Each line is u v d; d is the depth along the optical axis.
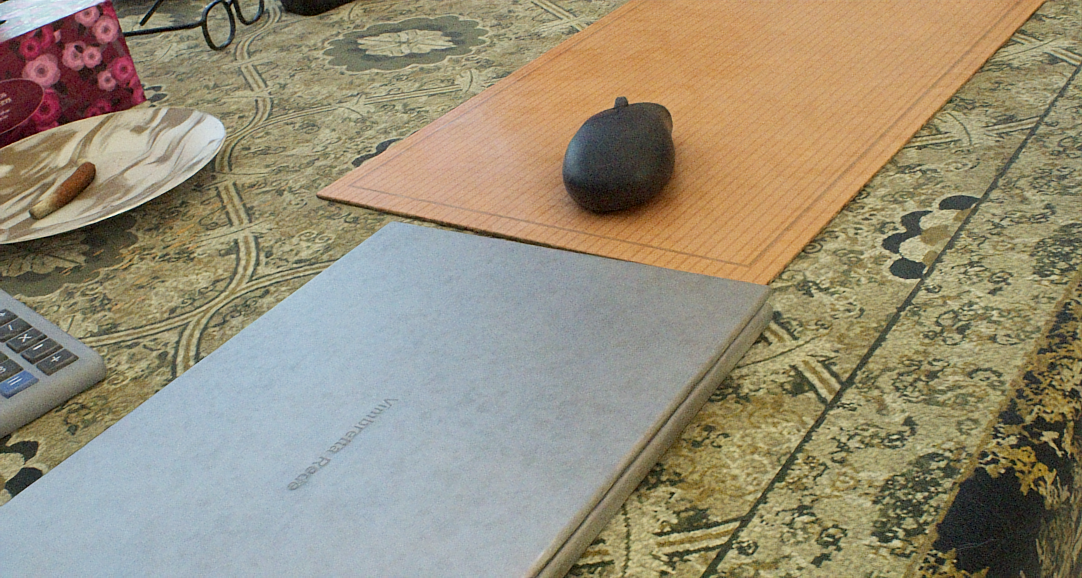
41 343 0.603
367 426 0.484
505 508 0.425
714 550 0.418
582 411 0.467
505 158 0.734
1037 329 0.487
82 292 0.685
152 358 0.605
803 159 0.661
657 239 0.612
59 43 0.903
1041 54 0.737
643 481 0.457
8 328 0.620
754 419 0.477
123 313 0.653
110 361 0.610
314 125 0.853
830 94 0.731
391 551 0.416
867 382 0.484
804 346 0.515
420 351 0.526
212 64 1.025
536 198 0.678
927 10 0.826
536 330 0.524
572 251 0.621
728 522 0.429
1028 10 0.793
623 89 0.798
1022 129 0.654
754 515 0.430
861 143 0.666
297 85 0.937
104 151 0.860
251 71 0.988
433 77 0.897
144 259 0.709
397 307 0.563
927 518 0.406
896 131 0.671
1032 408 0.447
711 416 0.484
